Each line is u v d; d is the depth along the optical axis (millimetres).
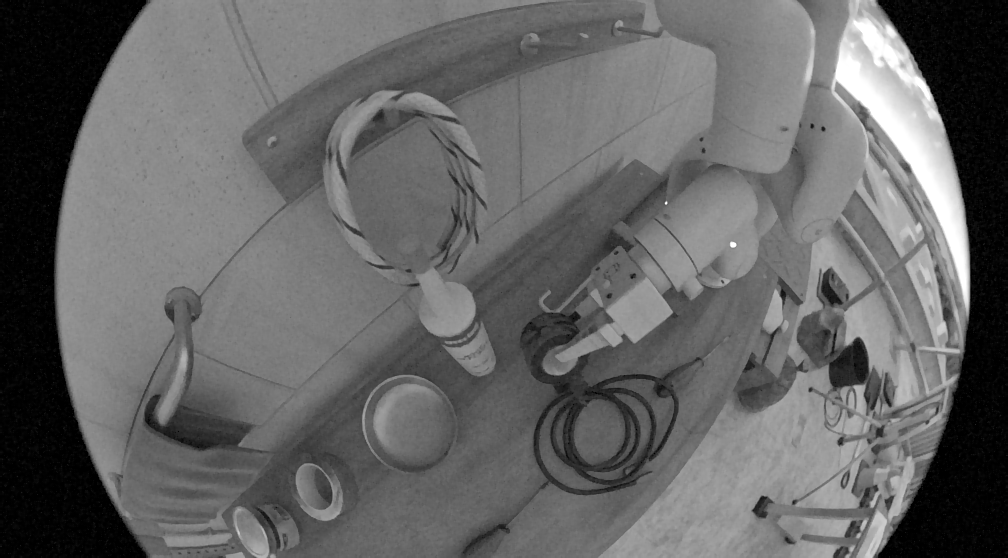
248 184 147
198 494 118
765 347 790
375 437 360
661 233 248
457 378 422
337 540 283
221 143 110
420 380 391
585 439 373
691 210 234
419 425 381
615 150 586
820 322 985
